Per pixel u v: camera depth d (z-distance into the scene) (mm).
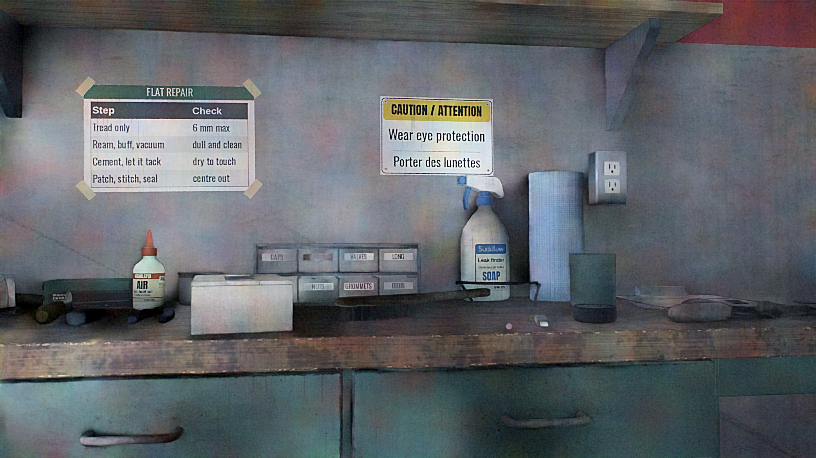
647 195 1552
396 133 1474
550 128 1526
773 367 946
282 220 1436
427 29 1408
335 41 1466
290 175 1442
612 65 1510
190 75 1420
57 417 795
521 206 1510
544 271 1363
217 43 1431
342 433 856
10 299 1085
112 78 1398
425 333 846
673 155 1565
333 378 841
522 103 1519
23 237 1363
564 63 1536
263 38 1444
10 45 1318
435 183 1484
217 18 1337
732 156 1585
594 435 885
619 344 869
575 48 1541
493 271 1361
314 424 835
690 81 1578
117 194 1391
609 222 1537
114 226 1388
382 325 936
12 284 1092
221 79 1429
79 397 799
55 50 1385
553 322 966
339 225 1452
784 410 1579
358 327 913
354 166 1461
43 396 793
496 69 1513
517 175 1511
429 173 1481
